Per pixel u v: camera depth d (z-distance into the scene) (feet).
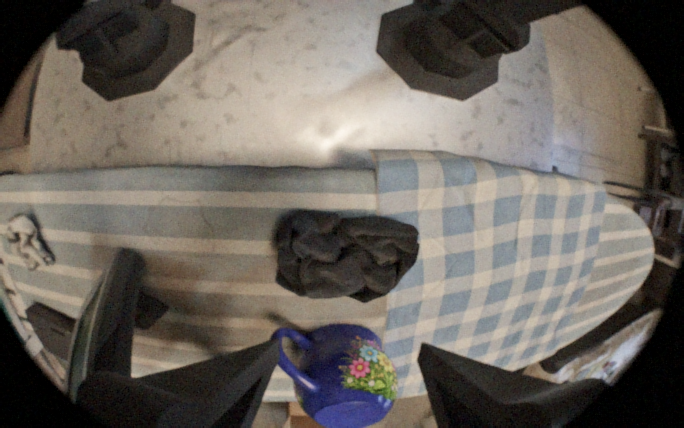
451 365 0.243
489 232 1.007
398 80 1.361
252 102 1.313
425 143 1.460
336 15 1.230
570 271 1.139
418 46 1.179
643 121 4.350
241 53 1.237
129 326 0.570
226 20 1.170
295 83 1.313
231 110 1.311
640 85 4.094
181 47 1.156
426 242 0.983
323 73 1.314
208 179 0.851
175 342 0.986
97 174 0.798
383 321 1.053
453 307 1.076
